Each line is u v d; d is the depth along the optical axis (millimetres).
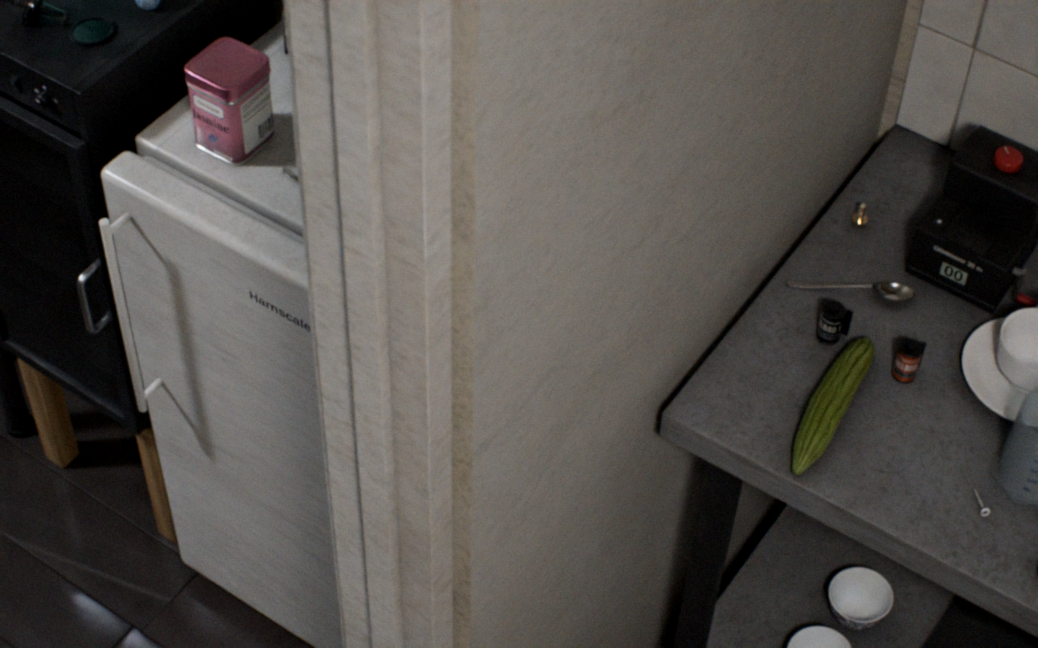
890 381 1754
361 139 1088
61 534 2638
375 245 1157
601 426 1642
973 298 1821
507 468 1473
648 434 1790
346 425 1359
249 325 1975
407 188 1113
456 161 1161
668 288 1625
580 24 1189
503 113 1151
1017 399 1728
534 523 1604
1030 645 2185
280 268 1864
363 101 1062
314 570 2293
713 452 1712
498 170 1185
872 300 1830
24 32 2011
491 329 1303
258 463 2187
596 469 1691
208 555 2479
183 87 2103
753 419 1717
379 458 1336
